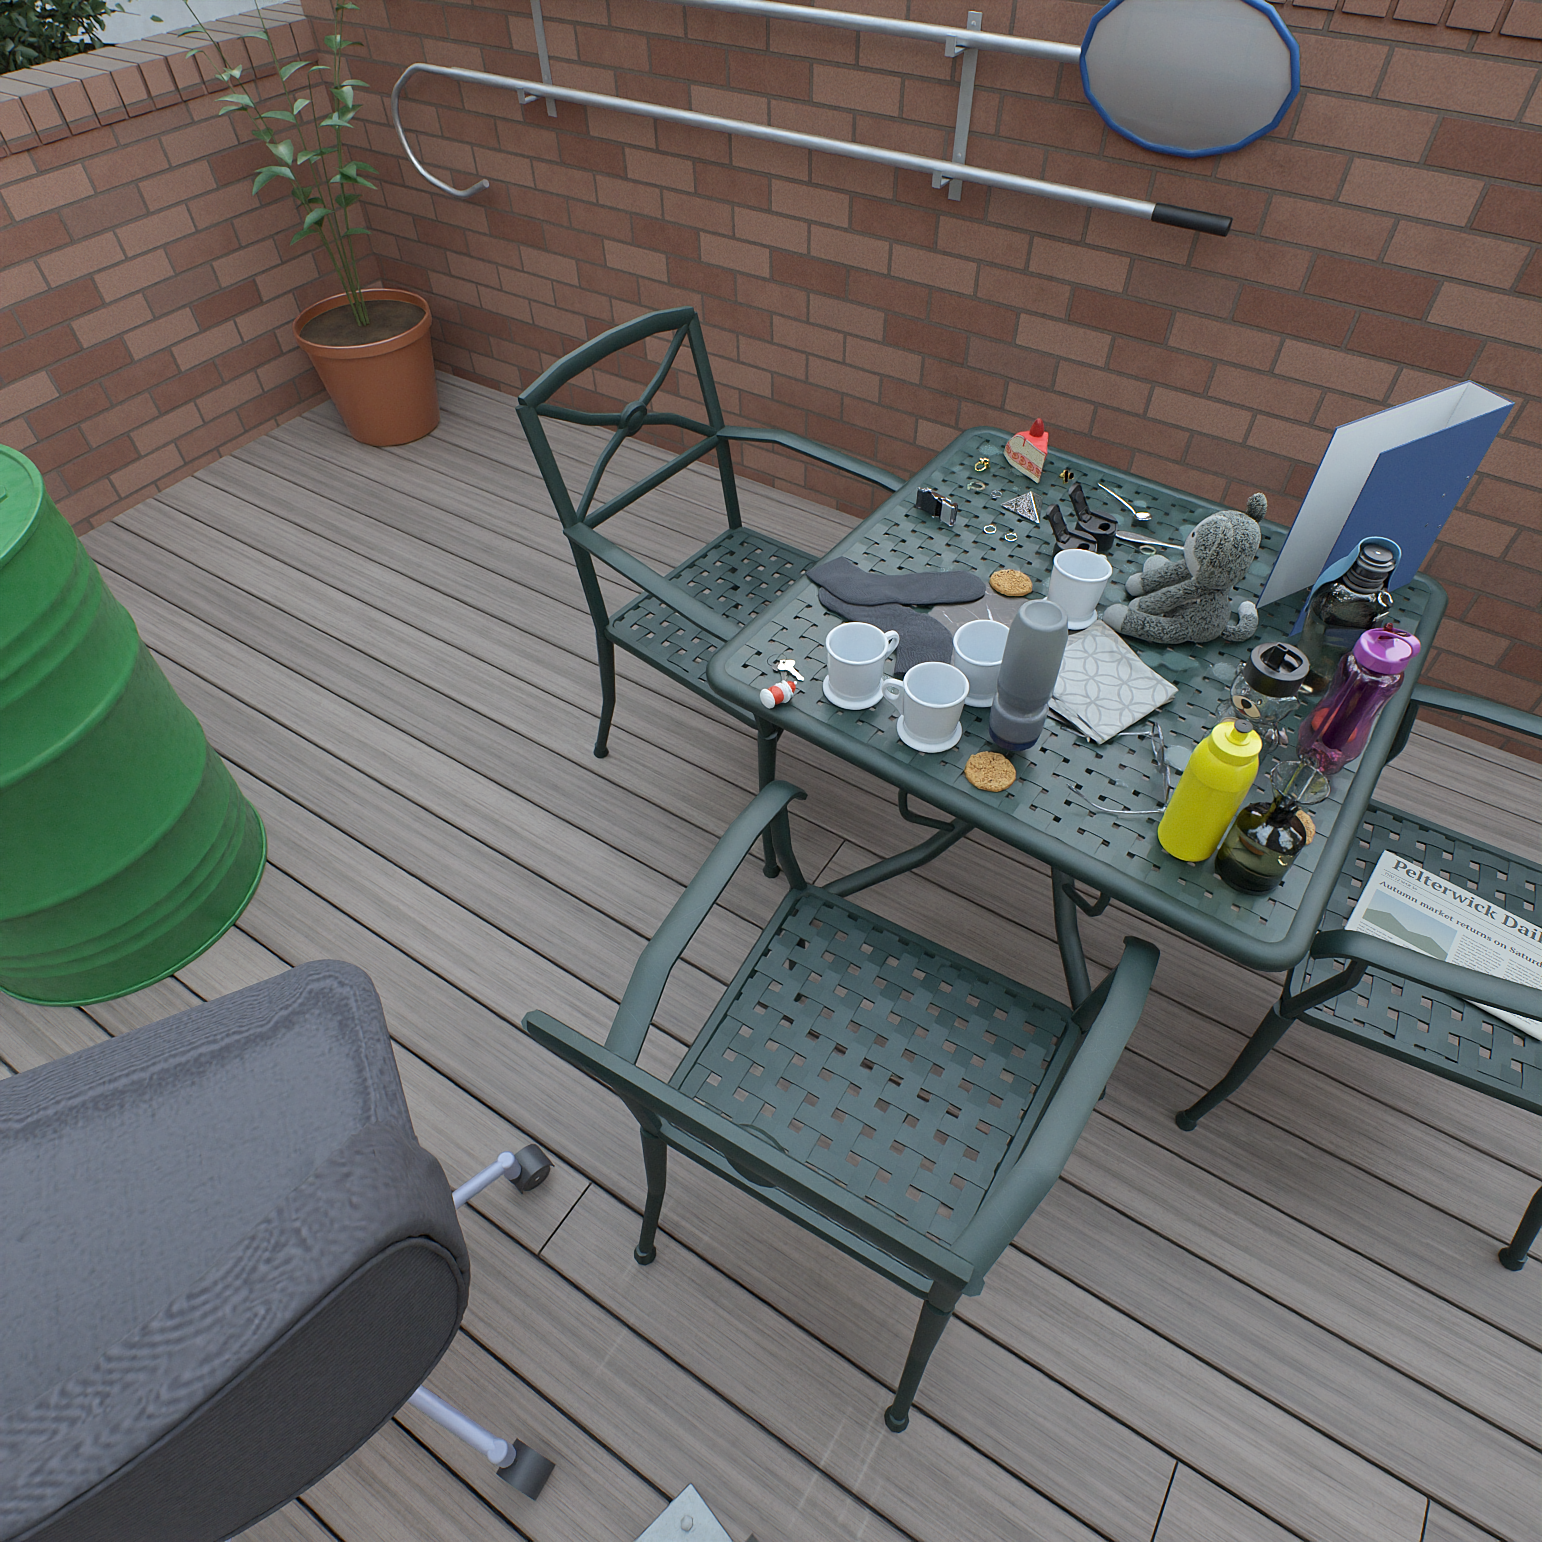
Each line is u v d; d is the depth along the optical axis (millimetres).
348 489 3083
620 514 2985
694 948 1988
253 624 2658
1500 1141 1719
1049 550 1663
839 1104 1342
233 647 2595
